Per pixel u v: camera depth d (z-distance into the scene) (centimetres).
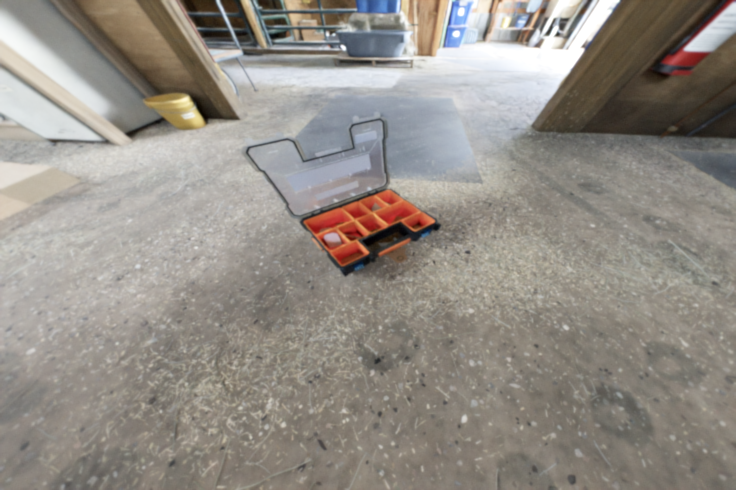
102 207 89.6
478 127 151.8
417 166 113.6
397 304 61.0
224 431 42.6
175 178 104.9
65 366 50.1
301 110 174.6
